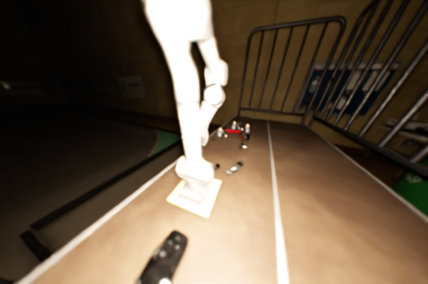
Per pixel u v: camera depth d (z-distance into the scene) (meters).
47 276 0.195
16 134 2.682
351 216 0.322
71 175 1.452
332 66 1.856
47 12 4.652
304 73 2.071
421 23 1.326
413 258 0.231
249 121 1.388
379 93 1.750
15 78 6.120
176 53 0.173
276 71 2.245
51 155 1.869
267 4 1.867
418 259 0.229
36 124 3.500
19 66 6.143
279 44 2.040
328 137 2.350
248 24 2.097
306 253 0.244
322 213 0.331
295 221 0.309
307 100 2.222
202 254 0.240
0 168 1.504
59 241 0.804
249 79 2.526
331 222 0.307
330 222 0.307
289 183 0.445
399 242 0.260
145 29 3.040
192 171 0.308
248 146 0.744
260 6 1.915
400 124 0.450
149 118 4.573
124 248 0.243
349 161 0.607
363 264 0.225
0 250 0.725
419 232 0.279
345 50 0.932
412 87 1.581
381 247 0.252
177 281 0.202
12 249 0.737
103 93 5.544
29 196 1.131
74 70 5.850
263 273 0.215
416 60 0.438
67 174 1.465
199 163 0.307
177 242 0.247
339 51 1.756
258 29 1.161
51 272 0.200
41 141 2.358
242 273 0.215
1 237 0.793
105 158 1.852
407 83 1.587
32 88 6.721
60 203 1.083
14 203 1.048
